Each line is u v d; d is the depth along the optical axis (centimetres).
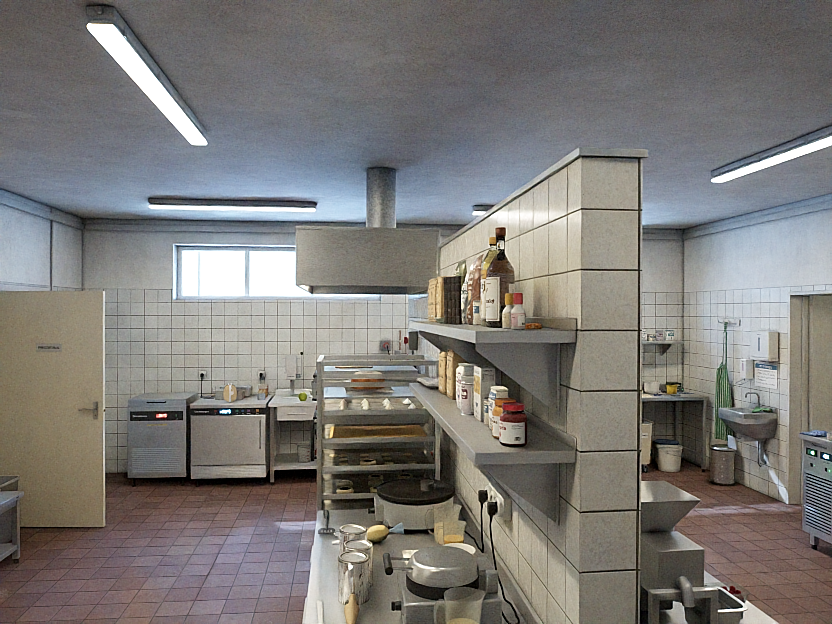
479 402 200.4
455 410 223.2
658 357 795.8
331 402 357.3
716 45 248.8
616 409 157.6
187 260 999.2
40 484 535.8
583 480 156.7
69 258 683.8
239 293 1020.2
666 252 797.2
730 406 690.7
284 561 468.7
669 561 183.2
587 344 156.7
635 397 158.2
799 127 357.9
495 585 196.0
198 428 659.8
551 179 178.7
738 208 638.4
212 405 659.9
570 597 162.7
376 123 355.6
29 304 535.1
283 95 309.4
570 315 163.7
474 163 450.8
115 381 721.9
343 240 377.3
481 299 195.3
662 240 796.6
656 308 795.3
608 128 363.3
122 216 703.6
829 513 466.9
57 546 493.8
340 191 557.0
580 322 156.7
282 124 357.6
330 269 376.5
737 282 689.4
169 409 666.0
